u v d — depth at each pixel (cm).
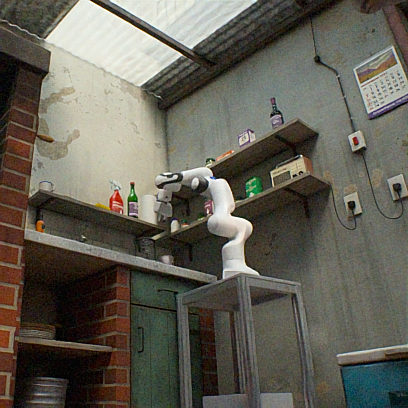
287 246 244.1
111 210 285.4
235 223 223.8
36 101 194.6
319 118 249.7
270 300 212.4
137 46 447.2
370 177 214.5
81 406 202.3
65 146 299.1
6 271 156.5
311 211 237.7
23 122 186.0
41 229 201.3
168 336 214.6
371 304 196.5
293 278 235.0
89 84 336.7
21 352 202.0
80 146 307.3
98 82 343.8
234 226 223.1
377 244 202.3
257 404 163.5
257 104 293.8
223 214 224.6
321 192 235.8
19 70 195.3
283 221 251.2
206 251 294.8
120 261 210.4
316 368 209.0
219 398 187.0
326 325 211.6
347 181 224.6
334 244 220.9
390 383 144.1
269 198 244.9
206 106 337.3
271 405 176.4
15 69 198.5
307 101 260.1
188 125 349.0
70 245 196.7
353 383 154.4
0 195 166.5
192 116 348.1
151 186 335.7
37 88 197.8
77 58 339.6
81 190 293.3
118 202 289.8
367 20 239.1
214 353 228.9
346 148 230.2
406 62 212.1
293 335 224.8
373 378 149.2
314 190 236.0
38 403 177.8
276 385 223.7
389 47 222.7
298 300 197.8
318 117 250.5
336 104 242.6
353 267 209.0
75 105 319.2
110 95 346.5
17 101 188.2
